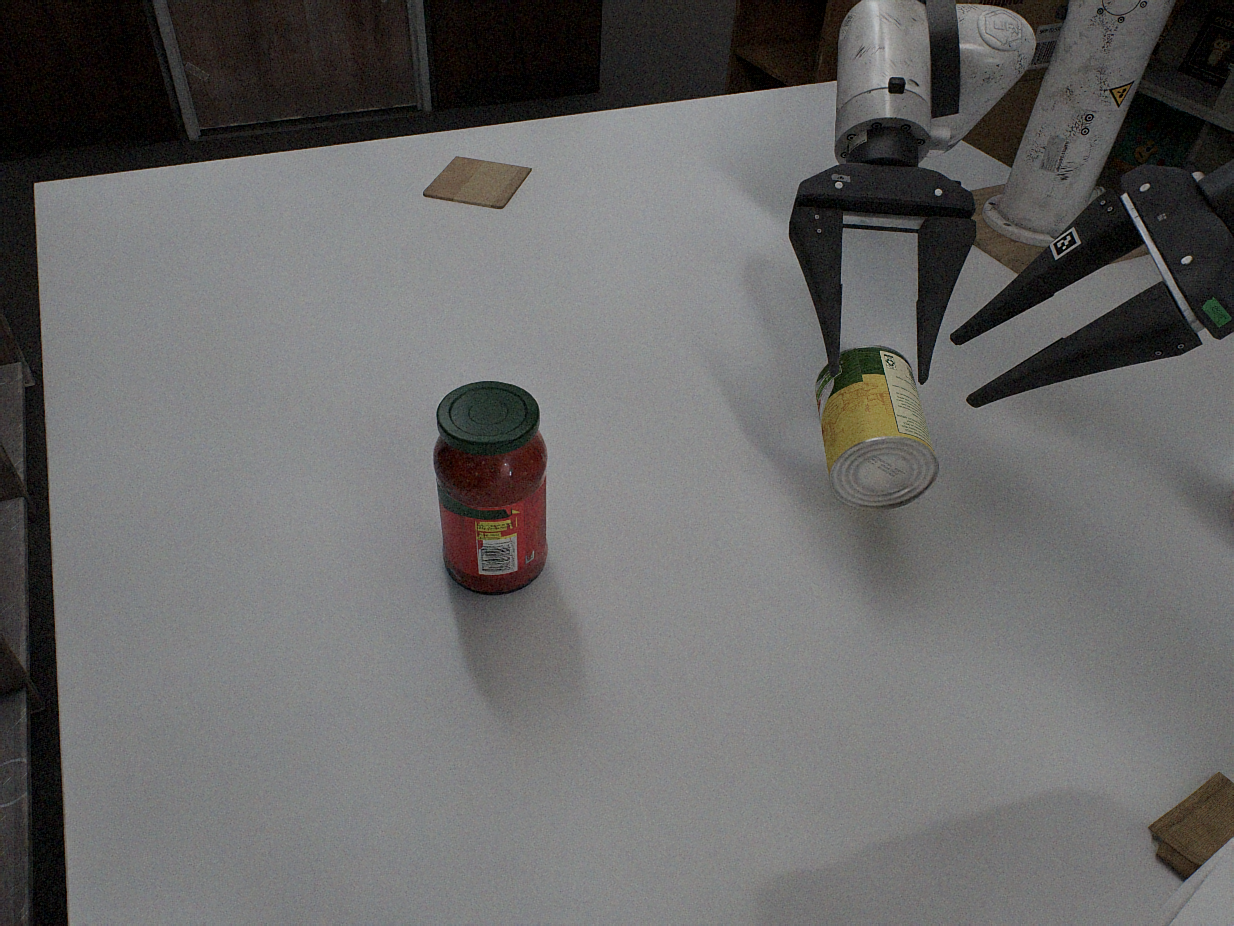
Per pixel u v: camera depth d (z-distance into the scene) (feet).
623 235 3.445
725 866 1.663
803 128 4.345
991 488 2.483
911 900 1.637
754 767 1.815
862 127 2.340
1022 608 2.168
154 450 2.408
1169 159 9.815
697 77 12.781
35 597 5.412
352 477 2.374
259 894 1.581
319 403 2.593
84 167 9.631
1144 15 2.967
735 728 1.879
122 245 3.181
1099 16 3.021
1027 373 1.906
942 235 2.273
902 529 2.345
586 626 2.054
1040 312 3.194
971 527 2.365
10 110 9.386
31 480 6.135
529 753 1.810
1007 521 2.389
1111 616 2.165
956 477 2.509
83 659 1.915
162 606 2.029
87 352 2.710
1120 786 1.831
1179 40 9.552
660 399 2.697
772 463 2.510
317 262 3.171
